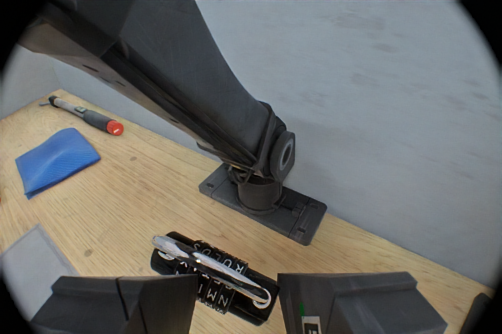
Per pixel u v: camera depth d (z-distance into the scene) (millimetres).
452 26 153
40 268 270
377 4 176
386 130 236
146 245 303
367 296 58
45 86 688
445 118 196
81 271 273
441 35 162
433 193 243
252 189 300
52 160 413
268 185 294
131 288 57
